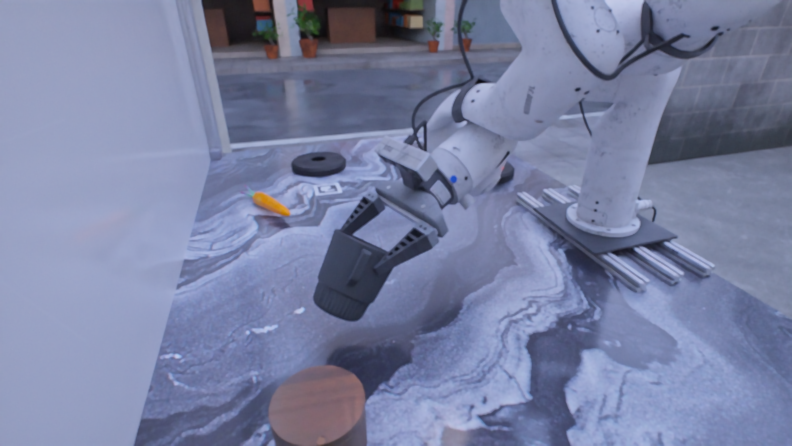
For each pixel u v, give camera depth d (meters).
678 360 0.519
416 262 0.714
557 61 0.409
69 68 0.407
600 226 0.749
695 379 0.493
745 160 3.520
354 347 0.540
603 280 0.667
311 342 0.548
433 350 0.535
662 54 0.526
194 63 1.084
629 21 0.525
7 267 0.277
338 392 0.402
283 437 0.361
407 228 0.821
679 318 0.587
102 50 0.499
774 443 0.421
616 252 0.741
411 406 0.461
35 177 0.323
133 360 0.453
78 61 0.429
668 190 2.947
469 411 0.455
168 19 0.897
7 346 0.266
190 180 0.873
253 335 0.560
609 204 0.725
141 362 0.474
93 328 0.378
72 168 0.383
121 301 0.446
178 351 0.535
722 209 2.678
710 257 2.180
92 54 0.467
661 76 0.620
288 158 1.188
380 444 0.422
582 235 0.742
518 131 0.506
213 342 0.549
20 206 0.300
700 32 0.381
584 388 0.482
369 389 0.481
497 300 0.623
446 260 0.720
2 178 0.285
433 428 0.437
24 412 0.272
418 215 0.520
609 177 0.707
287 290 0.647
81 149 0.407
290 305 0.615
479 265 0.706
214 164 1.146
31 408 0.279
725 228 2.455
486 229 0.817
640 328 0.569
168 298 0.607
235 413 0.454
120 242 0.466
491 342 0.547
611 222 0.739
